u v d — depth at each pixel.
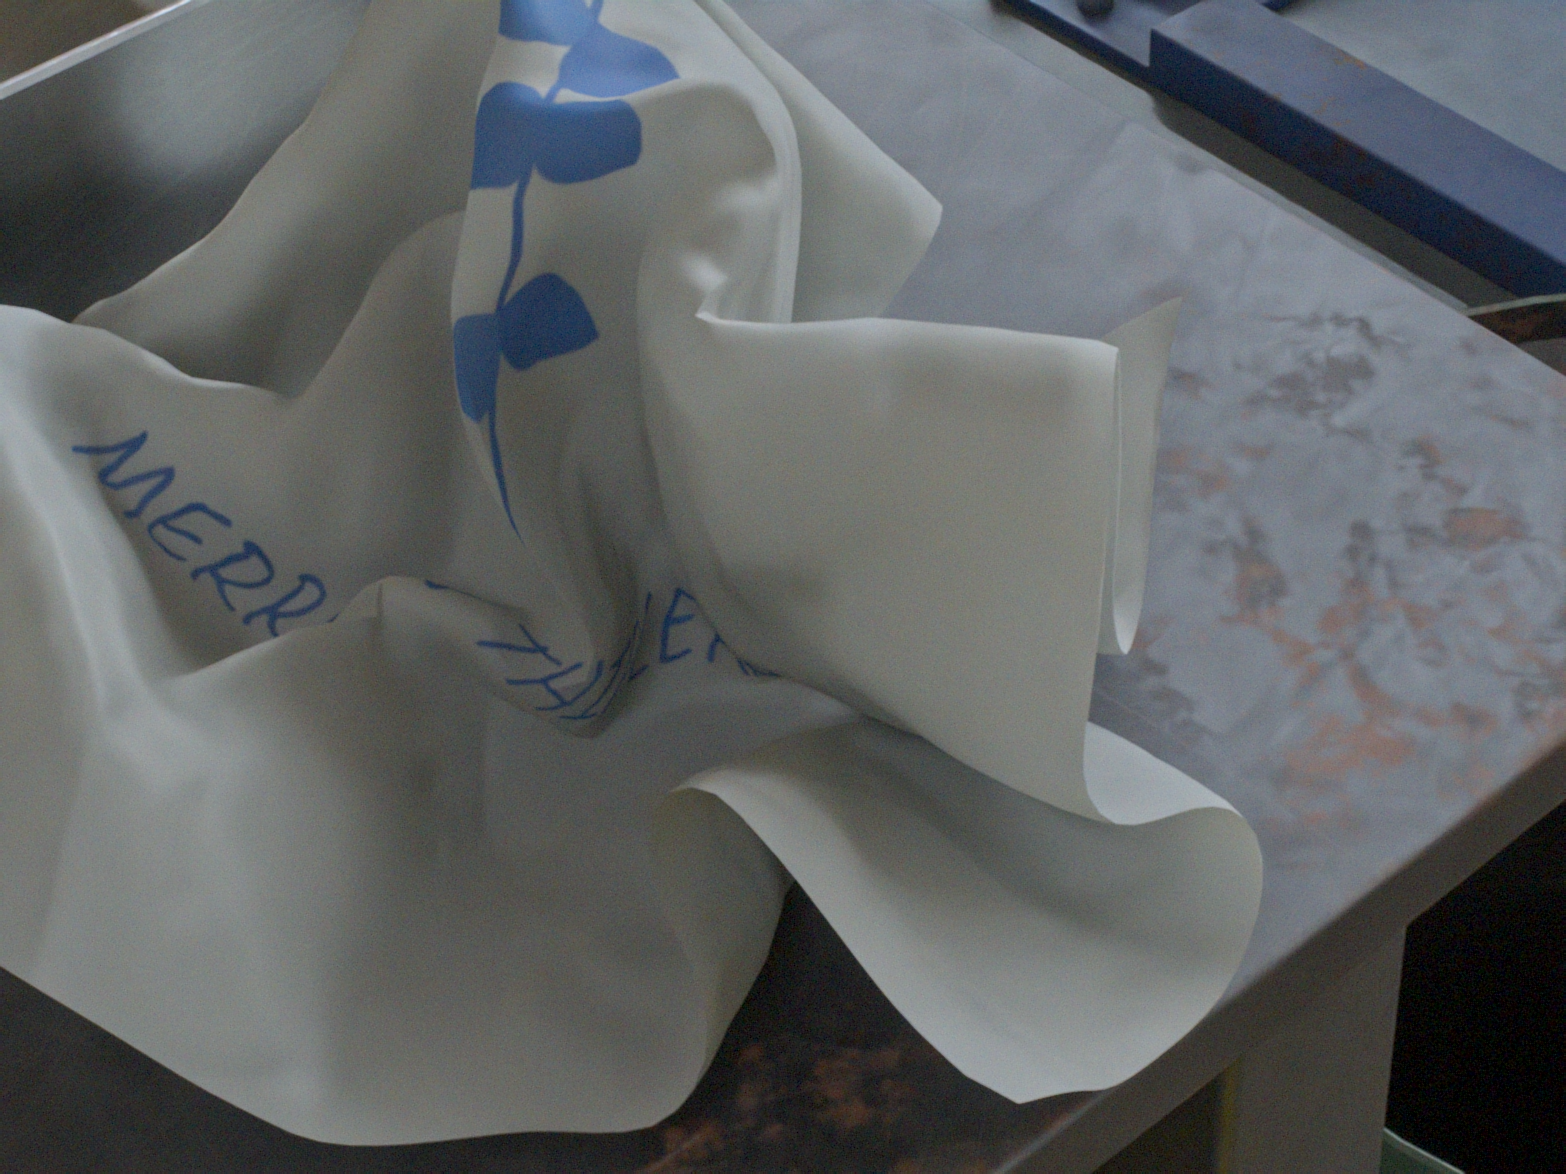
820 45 0.591
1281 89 2.266
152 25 0.502
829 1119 0.408
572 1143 0.406
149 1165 0.405
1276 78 2.277
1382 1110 0.532
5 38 0.594
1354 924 0.435
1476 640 0.469
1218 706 0.461
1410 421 0.507
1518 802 0.452
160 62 0.507
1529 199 2.163
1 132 0.492
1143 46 2.367
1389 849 0.439
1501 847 0.454
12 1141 0.408
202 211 0.530
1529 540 0.485
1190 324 0.526
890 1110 0.409
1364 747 0.454
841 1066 0.414
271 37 0.520
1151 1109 0.419
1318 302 0.530
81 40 0.592
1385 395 0.511
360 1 0.529
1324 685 0.463
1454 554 0.483
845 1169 0.402
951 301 0.532
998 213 0.550
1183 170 0.558
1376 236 2.209
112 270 0.523
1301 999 0.433
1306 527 0.489
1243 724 0.458
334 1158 0.405
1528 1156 1.274
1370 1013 0.515
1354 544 0.485
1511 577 0.479
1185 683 0.464
